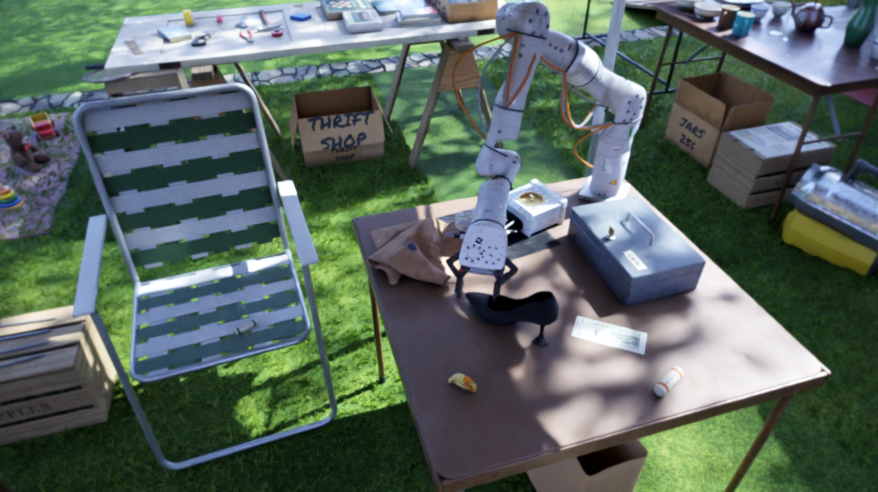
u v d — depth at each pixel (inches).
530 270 56.87
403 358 48.08
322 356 69.90
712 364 47.29
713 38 110.60
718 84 133.42
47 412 72.46
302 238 65.33
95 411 74.68
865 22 99.76
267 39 109.06
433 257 57.22
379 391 78.86
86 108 63.19
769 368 46.91
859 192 94.07
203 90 66.48
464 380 44.70
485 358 48.00
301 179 124.18
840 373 81.25
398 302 53.42
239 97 68.79
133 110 65.49
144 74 142.78
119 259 103.47
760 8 115.60
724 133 115.27
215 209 73.35
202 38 109.24
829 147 110.36
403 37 108.75
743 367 47.02
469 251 49.10
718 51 184.29
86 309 56.34
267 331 66.96
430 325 51.06
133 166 67.93
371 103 137.79
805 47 102.75
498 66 174.86
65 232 109.58
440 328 50.76
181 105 66.98
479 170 52.97
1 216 114.31
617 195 66.12
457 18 115.06
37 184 122.90
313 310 66.24
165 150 68.40
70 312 76.48
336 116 122.74
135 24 116.00
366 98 136.73
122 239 70.34
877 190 94.40
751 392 45.09
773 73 98.89
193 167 70.31
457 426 42.84
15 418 71.57
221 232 74.90
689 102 127.42
